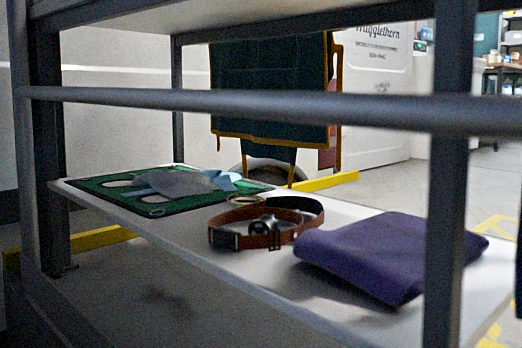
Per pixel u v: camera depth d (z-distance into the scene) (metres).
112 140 1.545
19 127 1.107
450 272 0.382
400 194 2.263
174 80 1.456
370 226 0.730
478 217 1.873
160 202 0.971
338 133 1.136
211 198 1.013
